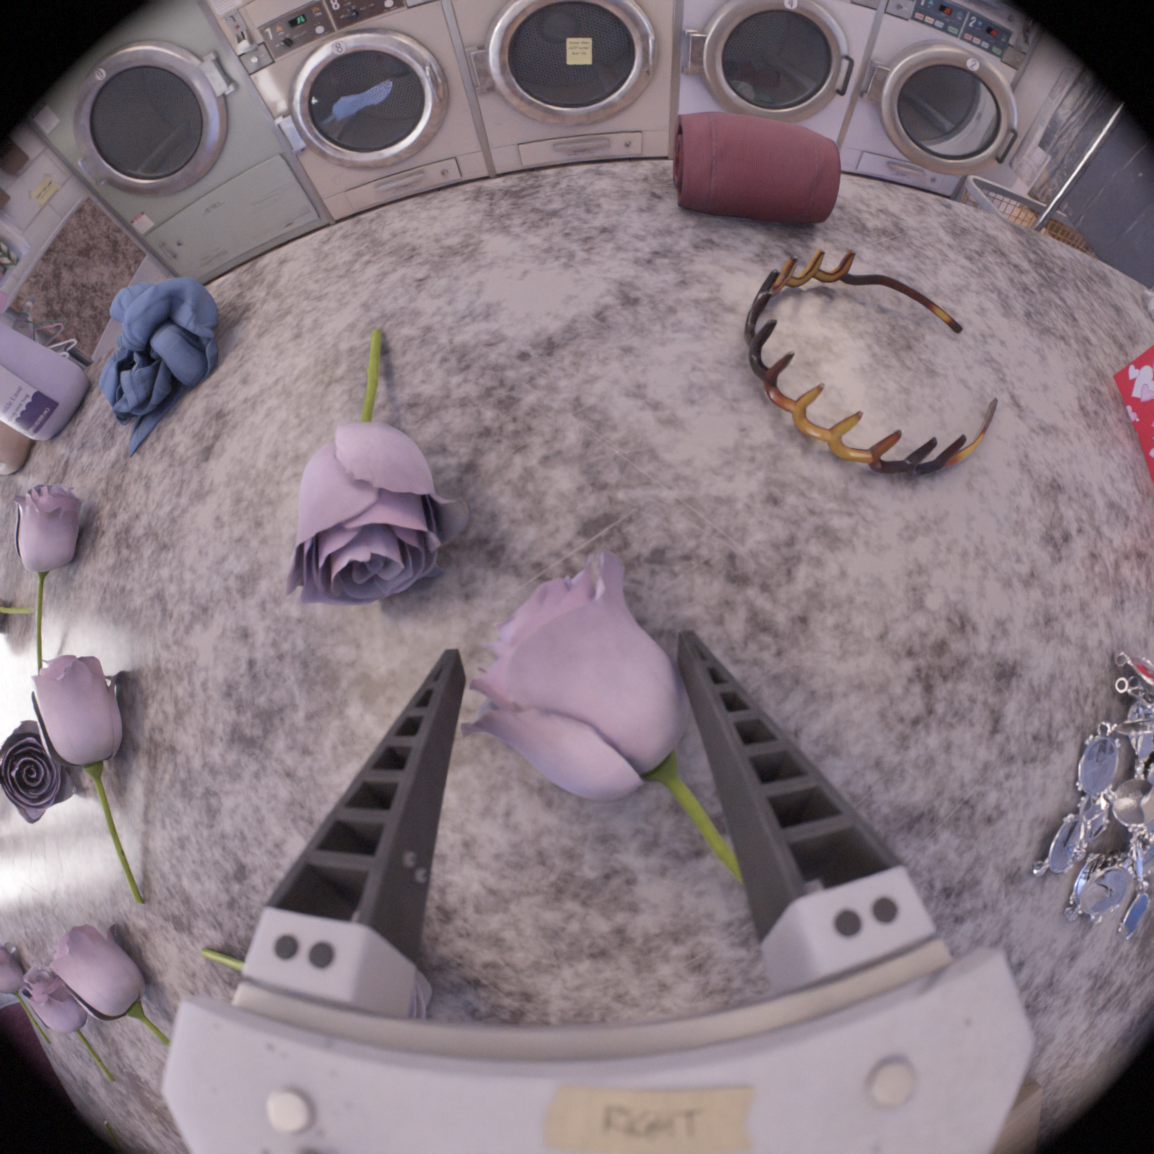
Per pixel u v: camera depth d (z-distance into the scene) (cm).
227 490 18.9
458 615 16.4
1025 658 13.9
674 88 108.0
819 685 14.8
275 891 5.3
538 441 17.6
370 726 15.9
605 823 14.5
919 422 16.4
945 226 19.3
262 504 18.4
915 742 13.9
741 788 7.5
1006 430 16.0
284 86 79.8
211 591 17.8
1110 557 14.0
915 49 61.6
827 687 14.7
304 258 22.5
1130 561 13.8
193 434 20.1
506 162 141.9
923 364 17.0
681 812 14.4
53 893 14.9
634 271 19.2
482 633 16.2
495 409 18.1
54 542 17.4
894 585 15.2
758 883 6.4
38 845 15.8
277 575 17.5
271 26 53.4
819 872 6.8
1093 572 14.1
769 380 16.2
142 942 14.1
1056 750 12.8
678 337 18.1
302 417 19.2
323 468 12.7
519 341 18.8
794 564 15.7
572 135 131.2
